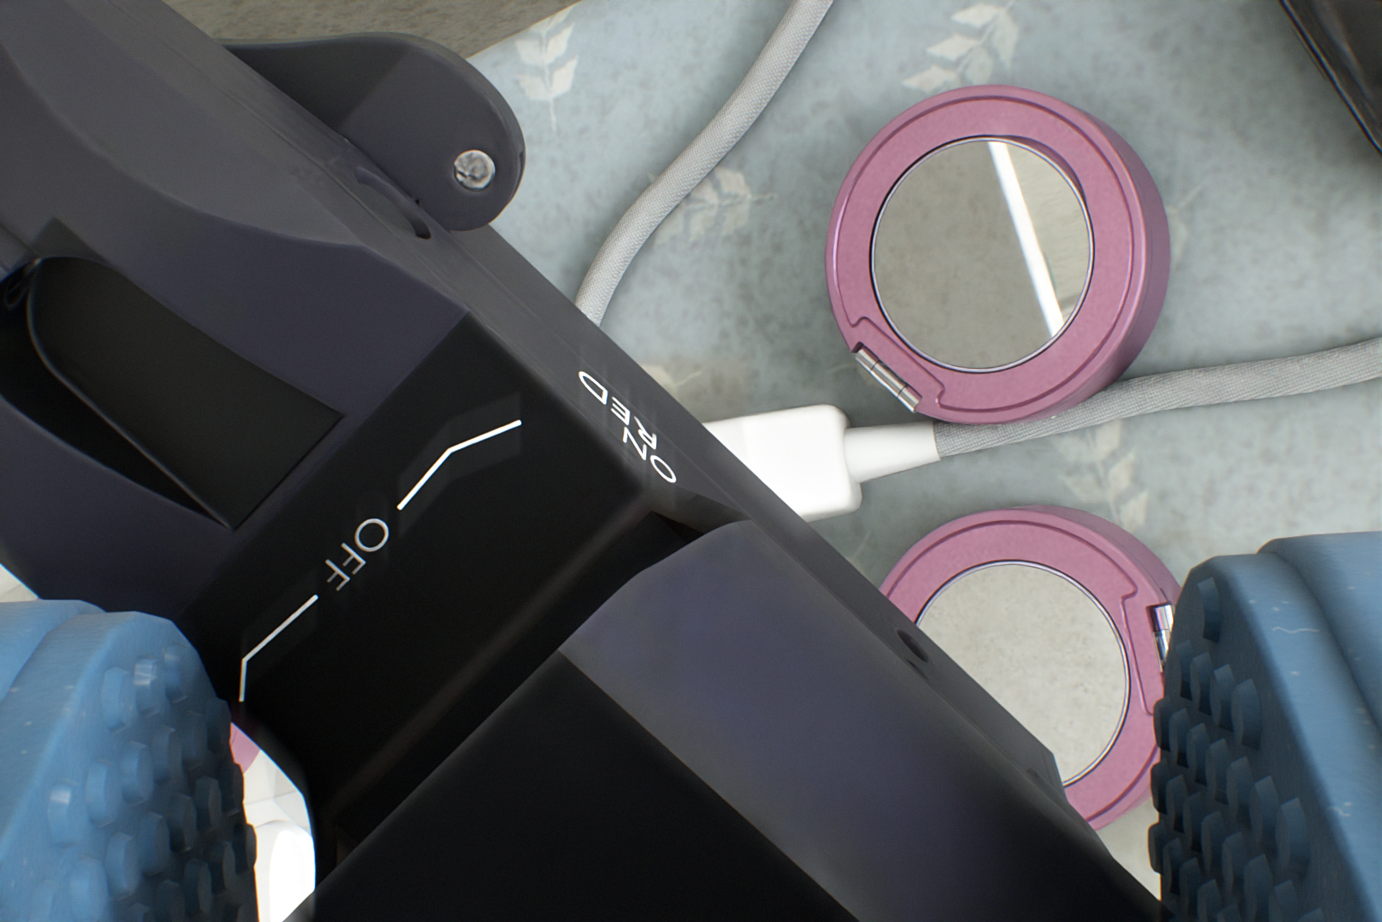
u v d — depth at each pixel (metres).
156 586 0.111
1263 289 0.401
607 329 0.468
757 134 0.450
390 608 0.112
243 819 0.117
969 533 0.410
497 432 0.110
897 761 0.090
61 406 0.107
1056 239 0.398
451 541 0.111
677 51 0.458
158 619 0.104
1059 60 0.418
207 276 0.102
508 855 0.085
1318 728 0.084
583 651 0.083
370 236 0.105
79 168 0.099
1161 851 0.114
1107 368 0.398
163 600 0.112
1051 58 0.419
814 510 0.423
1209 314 0.406
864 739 0.089
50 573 0.108
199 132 0.101
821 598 0.096
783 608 0.091
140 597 0.111
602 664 0.083
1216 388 0.398
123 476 0.106
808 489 0.422
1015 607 0.406
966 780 0.093
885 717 0.091
